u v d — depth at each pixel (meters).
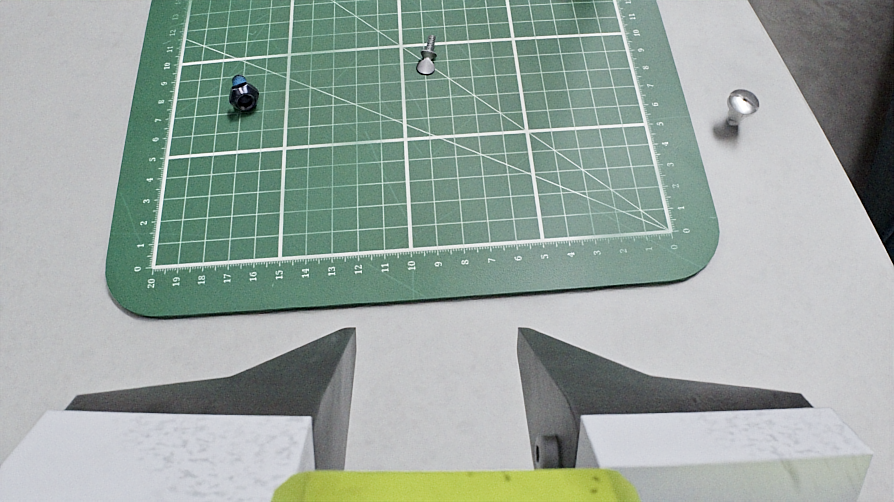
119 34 0.317
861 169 1.313
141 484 0.078
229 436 0.087
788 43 1.454
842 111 1.374
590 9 0.312
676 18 0.313
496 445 0.233
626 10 0.311
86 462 0.081
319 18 0.313
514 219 0.266
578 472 0.064
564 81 0.294
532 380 0.134
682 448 0.086
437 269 0.258
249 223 0.268
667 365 0.243
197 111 0.292
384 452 0.232
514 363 0.245
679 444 0.087
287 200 0.272
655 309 0.252
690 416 0.093
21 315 0.256
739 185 0.274
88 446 0.084
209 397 0.100
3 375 0.246
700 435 0.089
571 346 0.136
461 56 0.301
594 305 0.253
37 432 0.086
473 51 0.302
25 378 0.245
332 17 0.313
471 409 0.238
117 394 0.100
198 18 0.315
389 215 0.268
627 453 0.085
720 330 0.248
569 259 0.258
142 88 0.298
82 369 0.246
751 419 0.092
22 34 0.319
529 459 0.230
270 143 0.284
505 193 0.271
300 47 0.305
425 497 0.060
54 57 0.312
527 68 0.297
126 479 0.078
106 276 0.259
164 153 0.283
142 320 0.254
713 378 0.240
